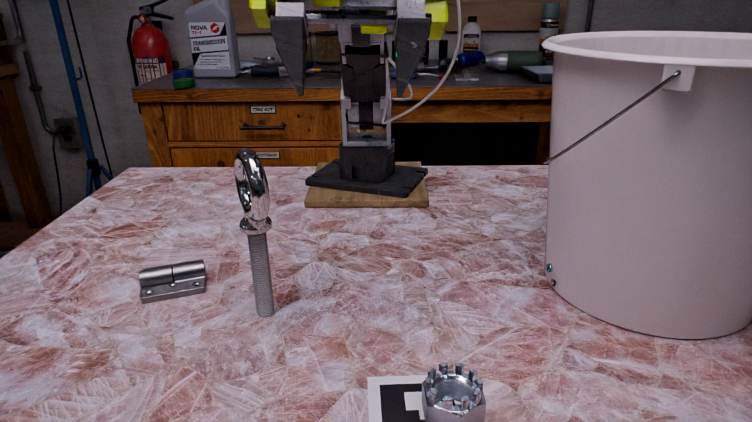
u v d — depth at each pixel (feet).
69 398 1.425
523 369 1.511
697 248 1.472
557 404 1.383
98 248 2.256
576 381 1.463
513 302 1.833
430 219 2.497
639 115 1.396
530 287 1.923
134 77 6.490
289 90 4.778
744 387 1.433
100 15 6.492
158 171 3.211
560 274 1.829
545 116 4.901
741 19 6.334
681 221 1.451
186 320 1.756
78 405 1.400
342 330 1.694
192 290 1.892
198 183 3.002
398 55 1.350
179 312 1.800
